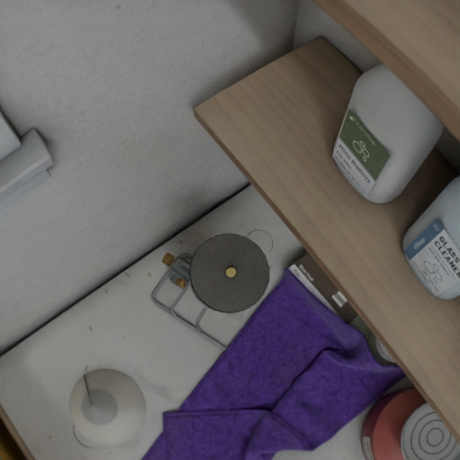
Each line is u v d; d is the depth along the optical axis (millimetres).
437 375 458
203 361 906
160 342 919
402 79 229
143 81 553
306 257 925
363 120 431
